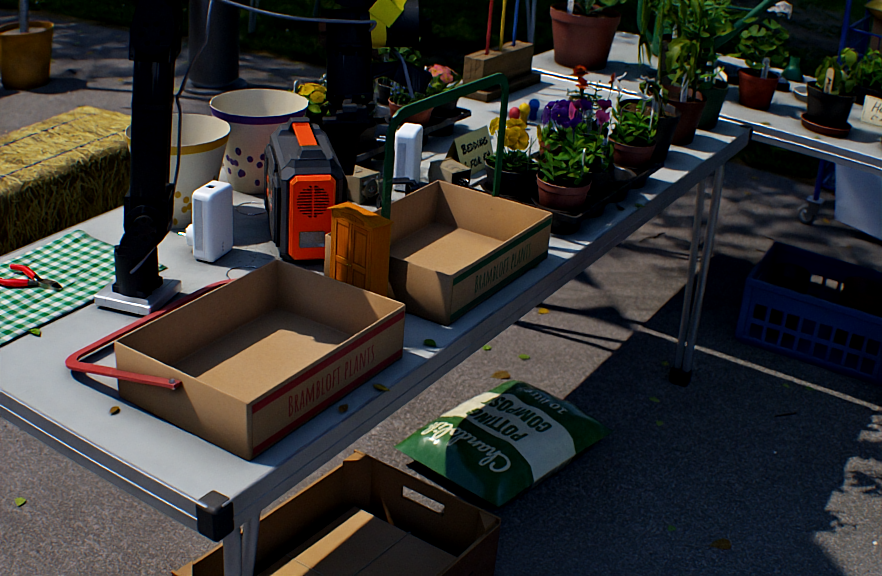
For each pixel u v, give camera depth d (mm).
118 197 3155
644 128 1978
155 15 1263
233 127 1783
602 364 2854
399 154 1882
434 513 2054
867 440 2583
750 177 4340
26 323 1386
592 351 2914
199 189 1566
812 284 3421
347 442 1270
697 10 2067
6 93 4780
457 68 5528
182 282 1539
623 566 2116
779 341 2951
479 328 1490
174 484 1113
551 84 2660
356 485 2127
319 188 1561
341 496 2132
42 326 1392
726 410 2681
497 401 2449
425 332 1456
